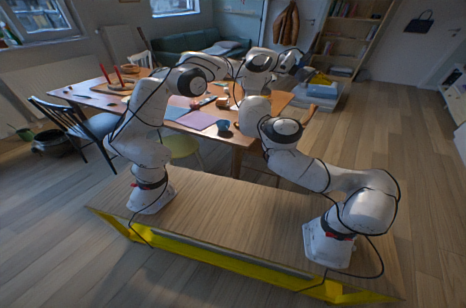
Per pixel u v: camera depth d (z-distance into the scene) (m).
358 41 3.516
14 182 1.724
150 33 3.155
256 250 0.759
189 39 3.505
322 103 2.755
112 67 2.882
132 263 1.241
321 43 3.754
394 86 3.701
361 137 2.375
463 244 1.382
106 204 0.904
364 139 2.344
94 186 1.709
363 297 0.803
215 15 4.147
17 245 1.311
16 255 1.263
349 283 0.680
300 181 0.595
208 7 3.973
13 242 1.325
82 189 1.681
